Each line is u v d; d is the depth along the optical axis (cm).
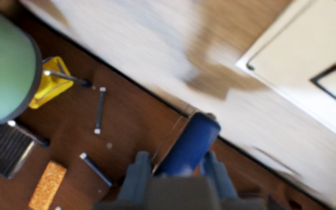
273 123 23.8
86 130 49.5
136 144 49.6
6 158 47.3
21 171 47.4
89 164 47.8
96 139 49.3
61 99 50.3
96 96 50.8
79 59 52.0
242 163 50.0
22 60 31.2
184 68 25.1
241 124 32.0
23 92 33.1
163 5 15.6
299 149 26.1
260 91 18.8
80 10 27.7
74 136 49.2
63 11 33.0
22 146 46.2
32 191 46.8
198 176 10.0
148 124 50.4
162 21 17.9
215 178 14.9
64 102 50.3
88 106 50.4
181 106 47.2
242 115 27.9
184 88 32.8
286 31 10.7
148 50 26.7
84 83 49.2
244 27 12.6
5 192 46.4
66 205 46.8
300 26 9.8
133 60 35.6
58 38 52.6
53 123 49.4
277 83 15.7
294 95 15.7
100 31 31.4
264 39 12.3
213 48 17.1
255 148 41.0
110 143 49.3
